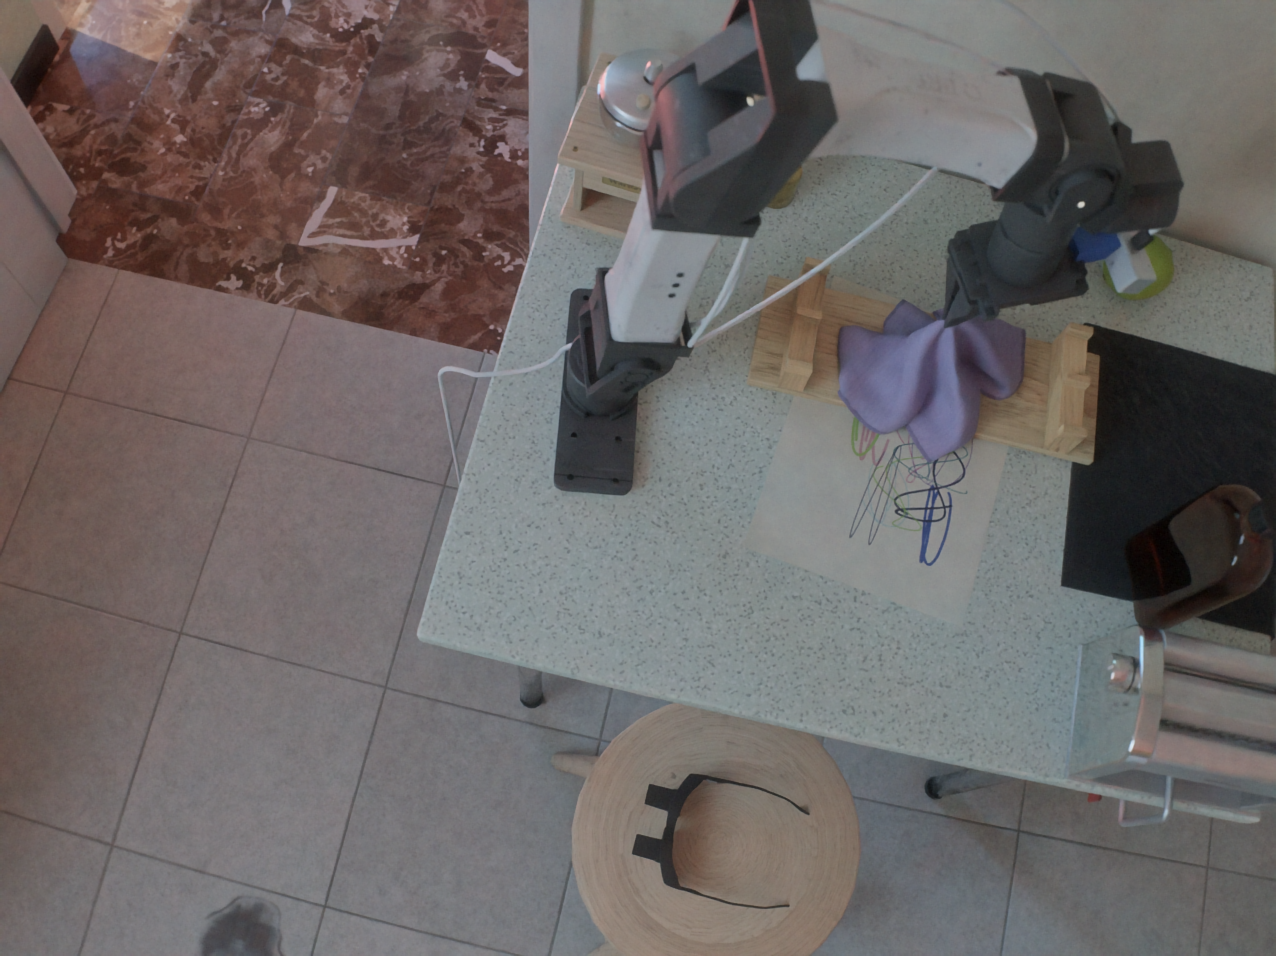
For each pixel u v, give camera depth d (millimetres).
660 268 797
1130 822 1001
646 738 1240
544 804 1638
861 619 994
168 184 1930
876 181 1152
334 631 1696
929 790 1673
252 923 1541
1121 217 787
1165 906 1657
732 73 662
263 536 1735
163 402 1794
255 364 1829
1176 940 1640
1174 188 771
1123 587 1022
